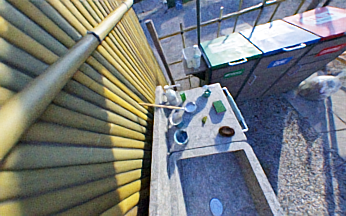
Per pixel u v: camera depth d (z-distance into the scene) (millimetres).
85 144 252
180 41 2945
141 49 764
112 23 424
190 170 587
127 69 504
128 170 372
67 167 209
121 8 535
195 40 2770
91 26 350
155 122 495
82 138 243
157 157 400
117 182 311
